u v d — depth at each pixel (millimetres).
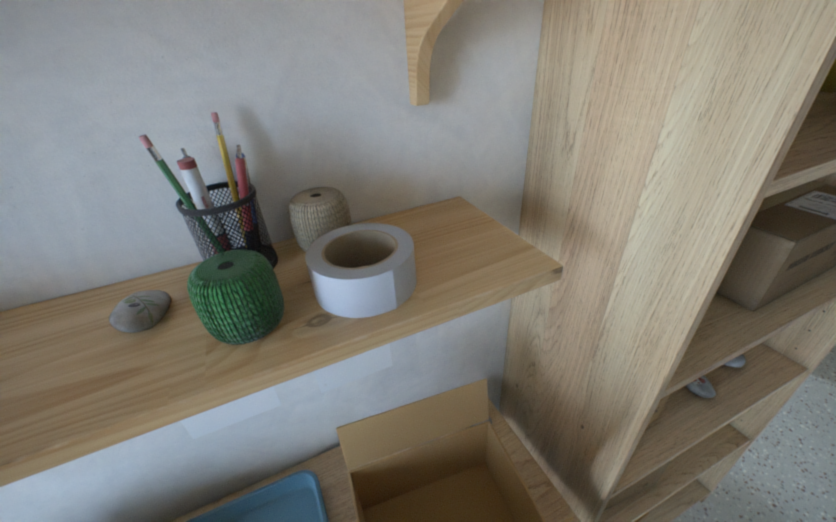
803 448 1509
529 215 665
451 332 780
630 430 588
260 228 473
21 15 320
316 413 730
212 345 353
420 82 465
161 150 410
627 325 533
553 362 727
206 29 375
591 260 560
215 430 642
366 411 793
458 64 501
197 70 388
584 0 450
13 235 392
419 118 516
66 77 350
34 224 395
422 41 422
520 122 589
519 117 584
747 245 648
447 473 713
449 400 615
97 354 352
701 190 391
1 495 536
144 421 296
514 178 642
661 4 375
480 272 425
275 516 682
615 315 548
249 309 327
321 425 754
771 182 348
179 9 359
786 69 305
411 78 471
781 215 656
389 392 794
